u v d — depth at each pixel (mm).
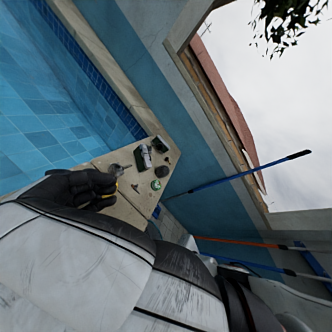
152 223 908
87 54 503
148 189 356
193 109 666
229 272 294
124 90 573
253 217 940
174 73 599
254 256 968
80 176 97
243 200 885
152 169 431
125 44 614
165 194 1319
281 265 815
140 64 644
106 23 591
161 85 664
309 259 701
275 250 909
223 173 826
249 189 803
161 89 677
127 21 548
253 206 875
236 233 1170
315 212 830
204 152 798
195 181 995
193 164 900
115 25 579
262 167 662
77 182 95
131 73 696
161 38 534
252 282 258
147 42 567
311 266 681
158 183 388
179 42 617
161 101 721
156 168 438
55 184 69
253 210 898
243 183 800
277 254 880
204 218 1263
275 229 916
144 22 524
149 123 631
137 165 354
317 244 779
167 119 776
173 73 601
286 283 729
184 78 592
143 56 613
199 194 1069
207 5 506
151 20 509
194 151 829
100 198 152
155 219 1241
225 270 304
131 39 588
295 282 707
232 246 1155
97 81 586
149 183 375
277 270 734
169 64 585
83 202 127
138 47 597
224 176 837
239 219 1029
